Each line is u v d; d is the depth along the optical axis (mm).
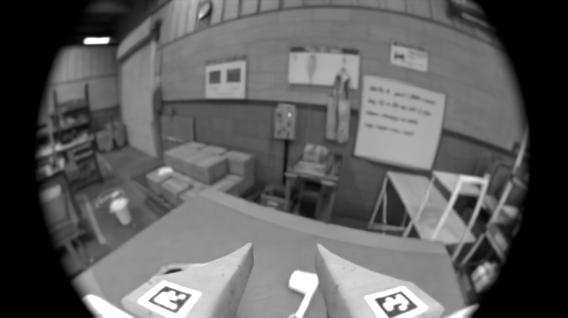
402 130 1510
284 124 1858
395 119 1512
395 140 1571
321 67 1650
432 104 1288
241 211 882
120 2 2238
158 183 1741
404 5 1071
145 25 2291
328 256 94
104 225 1306
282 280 518
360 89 1585
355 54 1468
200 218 789
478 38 753
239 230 748
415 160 1525
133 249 501
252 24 1781
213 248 626
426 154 1453
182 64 2419
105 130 3777
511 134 813
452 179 666
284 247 672
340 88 1529
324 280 83
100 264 353
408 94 1378
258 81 1997
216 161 1907
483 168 1124
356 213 1997
